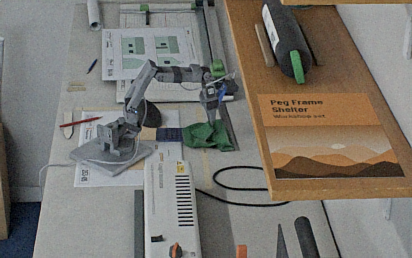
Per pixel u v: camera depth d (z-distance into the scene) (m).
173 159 2.431
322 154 1.470
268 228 2.154
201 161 2.425
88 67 2.944
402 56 1.542
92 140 2.486
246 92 1.682
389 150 1.485
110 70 2.876
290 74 1.720
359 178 1.409
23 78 3.599
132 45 3.056
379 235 1.721
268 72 1.749
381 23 1.675
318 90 1.682
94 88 2.808
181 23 3.239
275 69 1.762
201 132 2.499
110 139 2.390
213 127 2.521
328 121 1.572
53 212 2.200
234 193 2.288
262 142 1.505
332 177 1.408
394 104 1.598
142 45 3.057
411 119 1.497
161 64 2.923
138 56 2.976
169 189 2.129
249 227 2.156
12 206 3.832
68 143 2.501
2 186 3.519
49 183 2.317
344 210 2.023
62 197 2.260
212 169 2.390
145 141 2.516
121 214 2.197
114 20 3.309
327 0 1.231
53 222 2.163
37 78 3.604
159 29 3.184
